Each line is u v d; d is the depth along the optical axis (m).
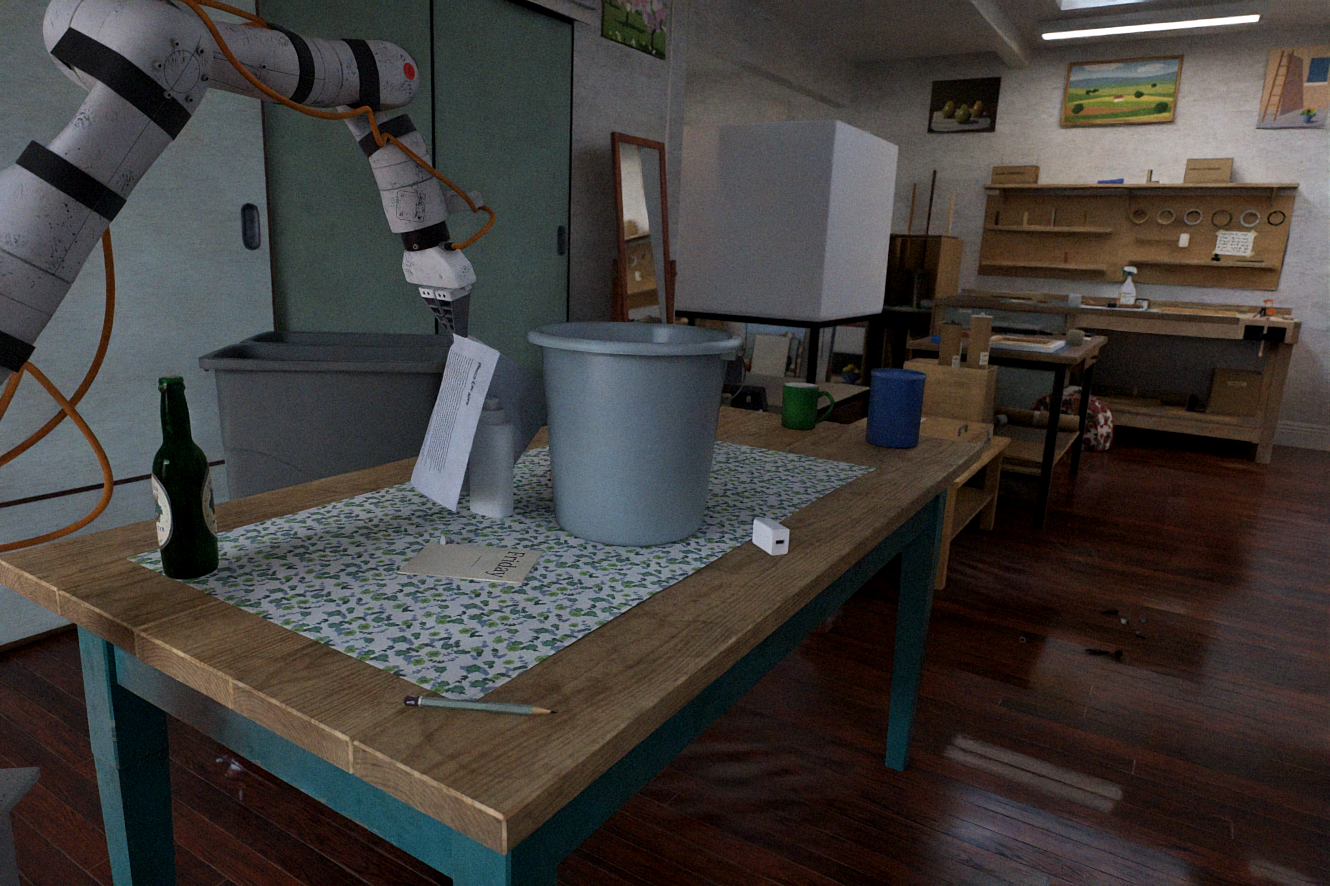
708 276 5.194
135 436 2.486
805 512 1.291
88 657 1.034
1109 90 5.921
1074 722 2.158
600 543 1.110
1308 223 5.481
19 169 0.652
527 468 1.473
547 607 0.914
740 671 1.039
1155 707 2.248
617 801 0.830
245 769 1.836
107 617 0.857
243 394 1.767
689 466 1.093
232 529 1.113
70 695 2.096
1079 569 3.241
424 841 0.747
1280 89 5.431
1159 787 1.903
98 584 0.929
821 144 4.700
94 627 0.877
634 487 1.071
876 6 5.291
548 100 3.851
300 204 2.855
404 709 0.710
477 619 0.878
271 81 0.838
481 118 3.525
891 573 3.123
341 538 1.097
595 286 4.396
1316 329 5.547
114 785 1.060
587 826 0.789
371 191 3.086
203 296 2.593
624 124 4.396
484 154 3.569
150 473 2.539
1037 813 1.796
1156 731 2.132
